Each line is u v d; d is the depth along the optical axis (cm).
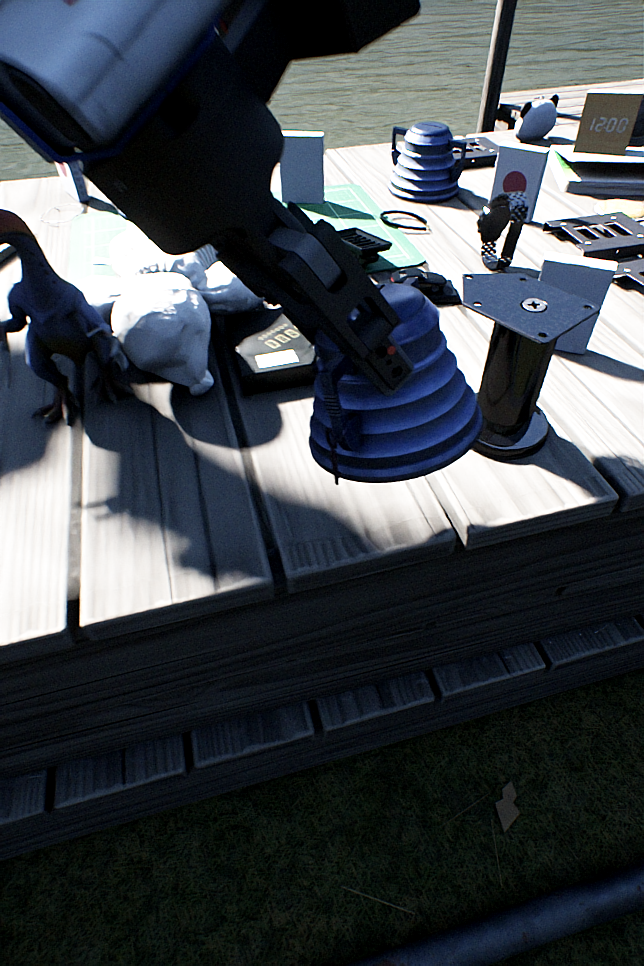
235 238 25.1
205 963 67.7
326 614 47.9
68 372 57.9
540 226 81.3
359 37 19.2
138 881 73.3
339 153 104.1
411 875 73.5
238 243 25.1
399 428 31.6
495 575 51.3
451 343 60.7
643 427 51.3
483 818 77.8
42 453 49.7
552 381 56.1
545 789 80.3
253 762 66.7
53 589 40.0
